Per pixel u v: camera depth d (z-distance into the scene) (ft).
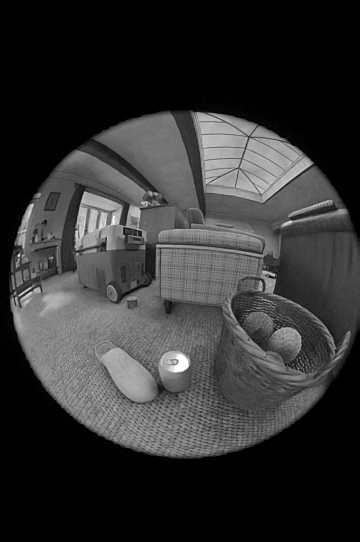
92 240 1.741
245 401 0.312
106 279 1.896
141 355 0.908
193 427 0.225
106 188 5.922
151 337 1.204
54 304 1.163
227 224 15.907
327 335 0.194
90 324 1.135
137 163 3.844
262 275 6.933
